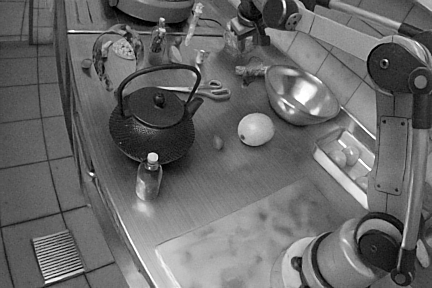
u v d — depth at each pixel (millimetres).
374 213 273
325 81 910
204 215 404
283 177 572
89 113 428
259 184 523
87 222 850
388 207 266
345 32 341
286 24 382
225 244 365
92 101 453
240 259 355
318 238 347
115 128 375
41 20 1328
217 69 794
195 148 515
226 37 870
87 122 410
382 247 244
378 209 274
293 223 463
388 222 257
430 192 619
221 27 1062
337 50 875
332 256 290
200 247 340
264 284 336
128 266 667
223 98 688
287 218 467
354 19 831
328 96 854
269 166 580
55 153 984
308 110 854
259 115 599
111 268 762
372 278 261
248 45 877
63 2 637
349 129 847
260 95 797
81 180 885
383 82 252
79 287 618
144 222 336
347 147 727
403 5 735
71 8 627
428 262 500
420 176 212
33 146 921
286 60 981
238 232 395
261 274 349
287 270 333
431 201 586
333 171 640
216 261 334
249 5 470
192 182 446
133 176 388
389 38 267
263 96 801
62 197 855
